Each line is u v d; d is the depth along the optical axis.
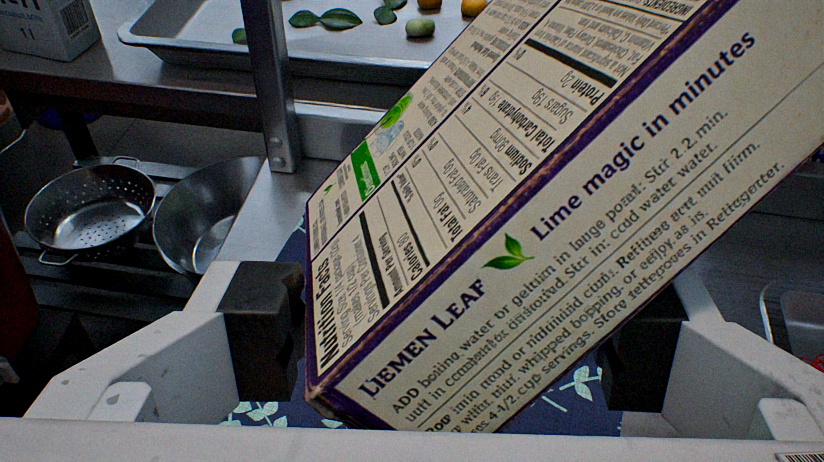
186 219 1.300
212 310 0.101
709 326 0.096
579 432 0.447
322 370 0.092
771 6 0.079
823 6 0.080
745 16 0.079
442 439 0.068
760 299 0.495
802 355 0.487
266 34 0.529
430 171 0.108
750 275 0.546
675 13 0.083
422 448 0.066
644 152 0.084
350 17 0.819
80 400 0.083
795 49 0.081
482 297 0.089
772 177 0.088
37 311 0.935
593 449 0.066
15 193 1.697
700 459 0.064
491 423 0.098
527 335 0.093
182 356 0.096
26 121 0.894
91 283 1.268
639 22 0.088
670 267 0.091
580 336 0.094
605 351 0.109
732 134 0.085
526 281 0.089
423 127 0.123
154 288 1.261
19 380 0.935
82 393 0.084
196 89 0.727
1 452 0.066
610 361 0.107
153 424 0.070
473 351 0.092
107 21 0.828
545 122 0.090
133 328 1.493
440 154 0.109
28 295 0.907
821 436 0.076
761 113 0.084
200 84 0.732
